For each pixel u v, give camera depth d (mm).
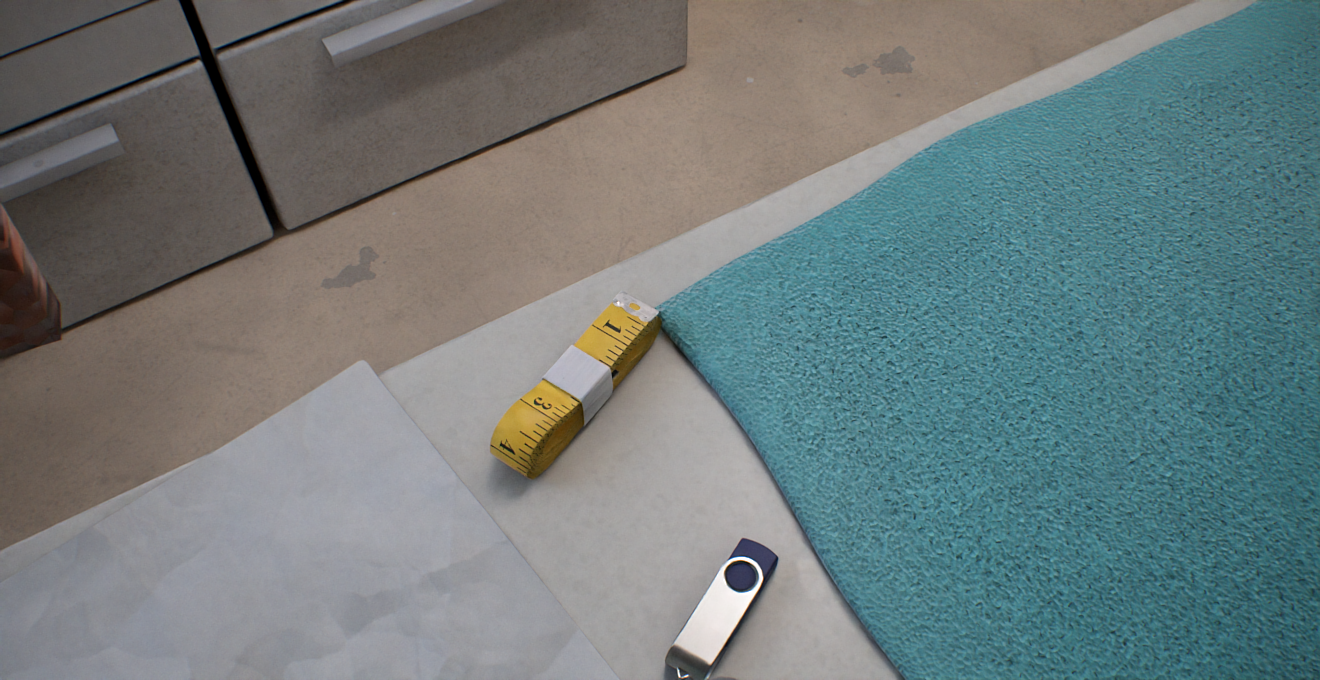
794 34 1987
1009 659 466
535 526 506
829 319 559
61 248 1550
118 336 1664
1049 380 539
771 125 1871
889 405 533
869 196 598
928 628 473
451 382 547
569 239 1749
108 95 1431
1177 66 649
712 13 2018
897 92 1909
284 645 476
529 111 1823
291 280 1715
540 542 502
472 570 495
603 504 512
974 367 543
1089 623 475
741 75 1934
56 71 1364
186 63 1460
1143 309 560
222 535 505
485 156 1842
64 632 480
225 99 1676
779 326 556
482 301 1689
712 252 587
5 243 83
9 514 1510
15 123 1385
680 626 481
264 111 1562
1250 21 669
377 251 1742
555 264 1724
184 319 1679
